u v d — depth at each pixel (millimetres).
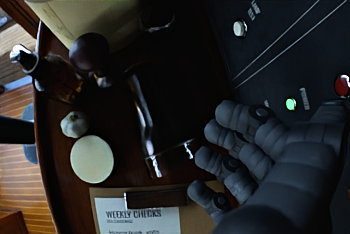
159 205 252
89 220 256
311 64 103
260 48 167
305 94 117
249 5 160
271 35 142
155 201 253
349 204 70
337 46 75
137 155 280
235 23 190
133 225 255
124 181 272
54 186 262
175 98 297
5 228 759
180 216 262
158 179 275
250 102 215
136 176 274
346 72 73
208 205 98
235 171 96
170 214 262
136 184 272
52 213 235
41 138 261
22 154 1100
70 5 165
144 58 307
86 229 253
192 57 311
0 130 592
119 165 276
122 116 289
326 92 94
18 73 1204
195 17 308
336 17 67
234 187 93
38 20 640
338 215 79
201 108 296
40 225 1010
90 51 195
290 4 104
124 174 274
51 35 310
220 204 97
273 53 148
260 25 154
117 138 283
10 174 1061
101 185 269
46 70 176
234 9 193
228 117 82
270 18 135
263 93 181
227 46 244
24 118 914
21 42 1256
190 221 261
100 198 259
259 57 173
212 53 284
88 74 298
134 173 275
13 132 688
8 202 1014
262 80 178
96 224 252
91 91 293
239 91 240
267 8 134
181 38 316
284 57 133
